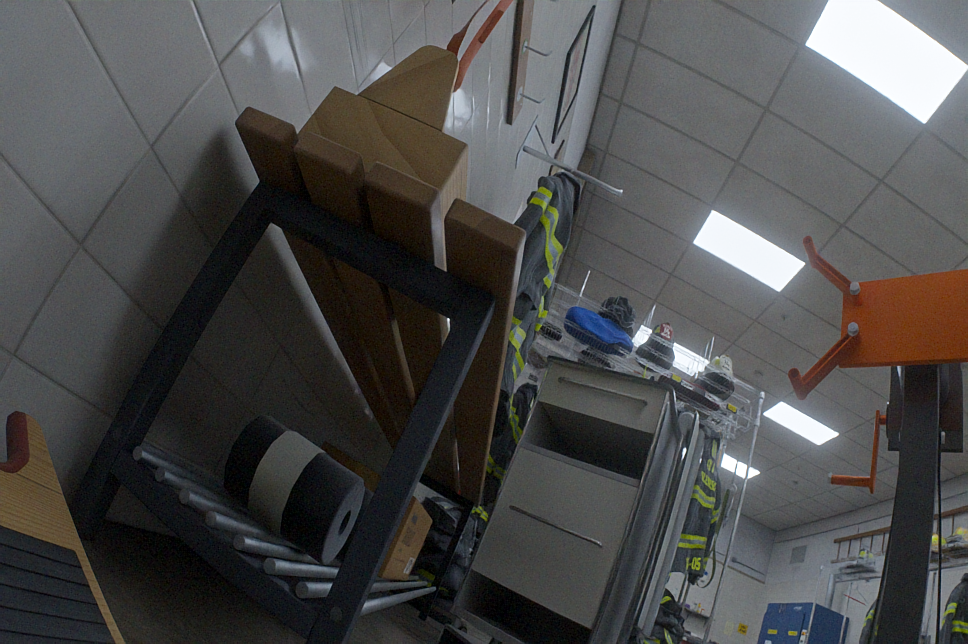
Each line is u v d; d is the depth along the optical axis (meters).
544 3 1.575
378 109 0.549
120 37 0.339
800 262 4.633
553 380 1.639
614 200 5.393
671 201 4.979
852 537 7.576
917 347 0.676
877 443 0.850
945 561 3.164
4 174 0.279
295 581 0.984
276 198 0.558
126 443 0.442
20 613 0.171
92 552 0.400
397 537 0.886
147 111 0.400
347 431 1.292
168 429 0.588
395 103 0.554
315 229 0.543
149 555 0.518
